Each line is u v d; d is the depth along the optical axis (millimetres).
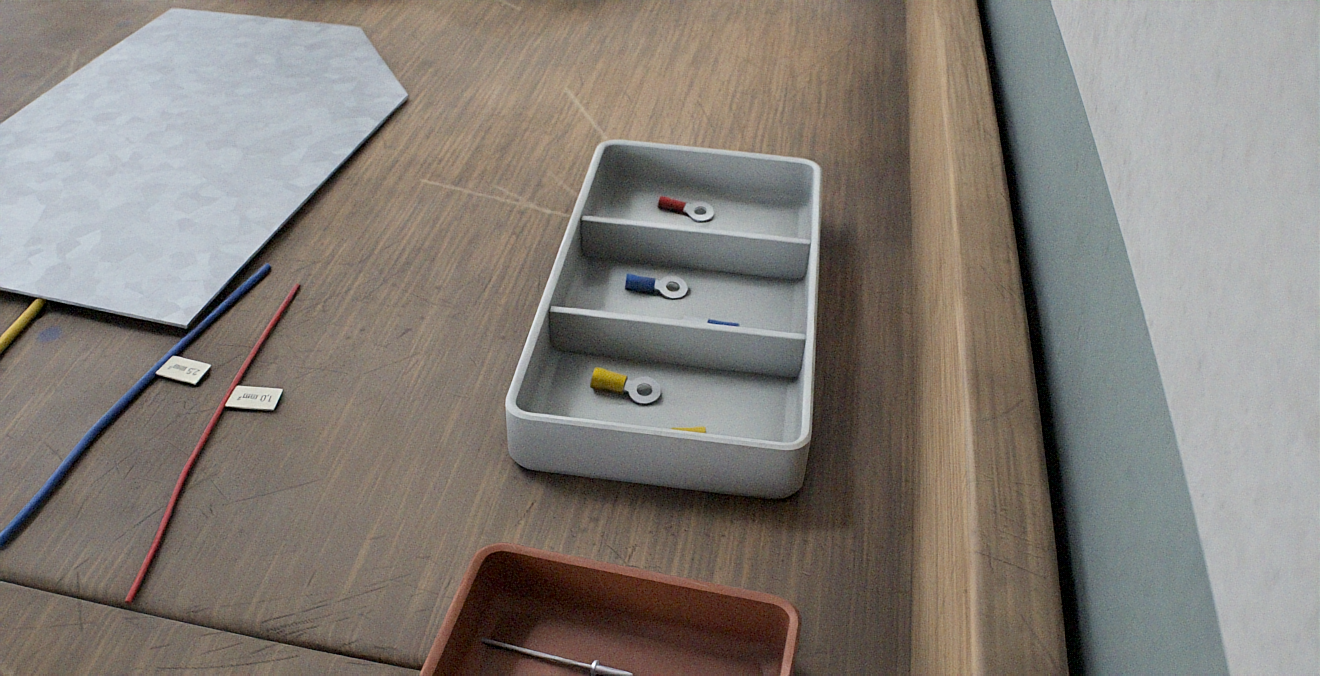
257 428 360
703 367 386
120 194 457
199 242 431
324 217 456
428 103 535
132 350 388
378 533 329
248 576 314
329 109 521
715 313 410
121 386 373
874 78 575
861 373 394
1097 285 262
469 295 419
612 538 332
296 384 377
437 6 626
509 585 305
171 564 316
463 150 501
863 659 302
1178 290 204
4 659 286
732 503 345
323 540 326
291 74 550
